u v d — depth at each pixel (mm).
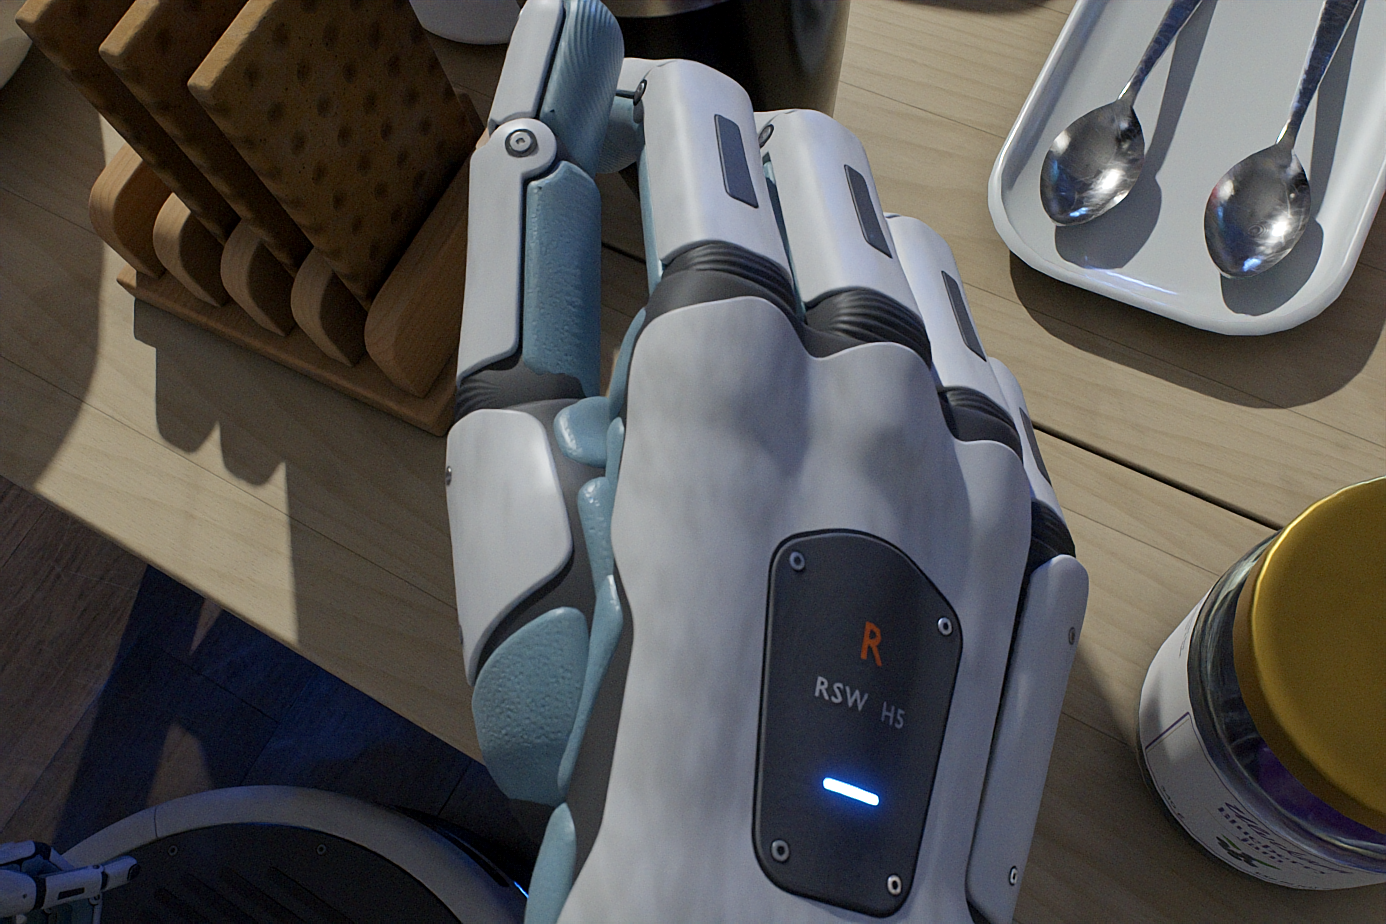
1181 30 380
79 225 424
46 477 388
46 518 1301
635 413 135
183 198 343
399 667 346
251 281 355
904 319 152
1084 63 379
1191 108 369
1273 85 368
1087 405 344
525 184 155
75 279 416
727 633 127
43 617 1258
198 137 300
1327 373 337
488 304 149
